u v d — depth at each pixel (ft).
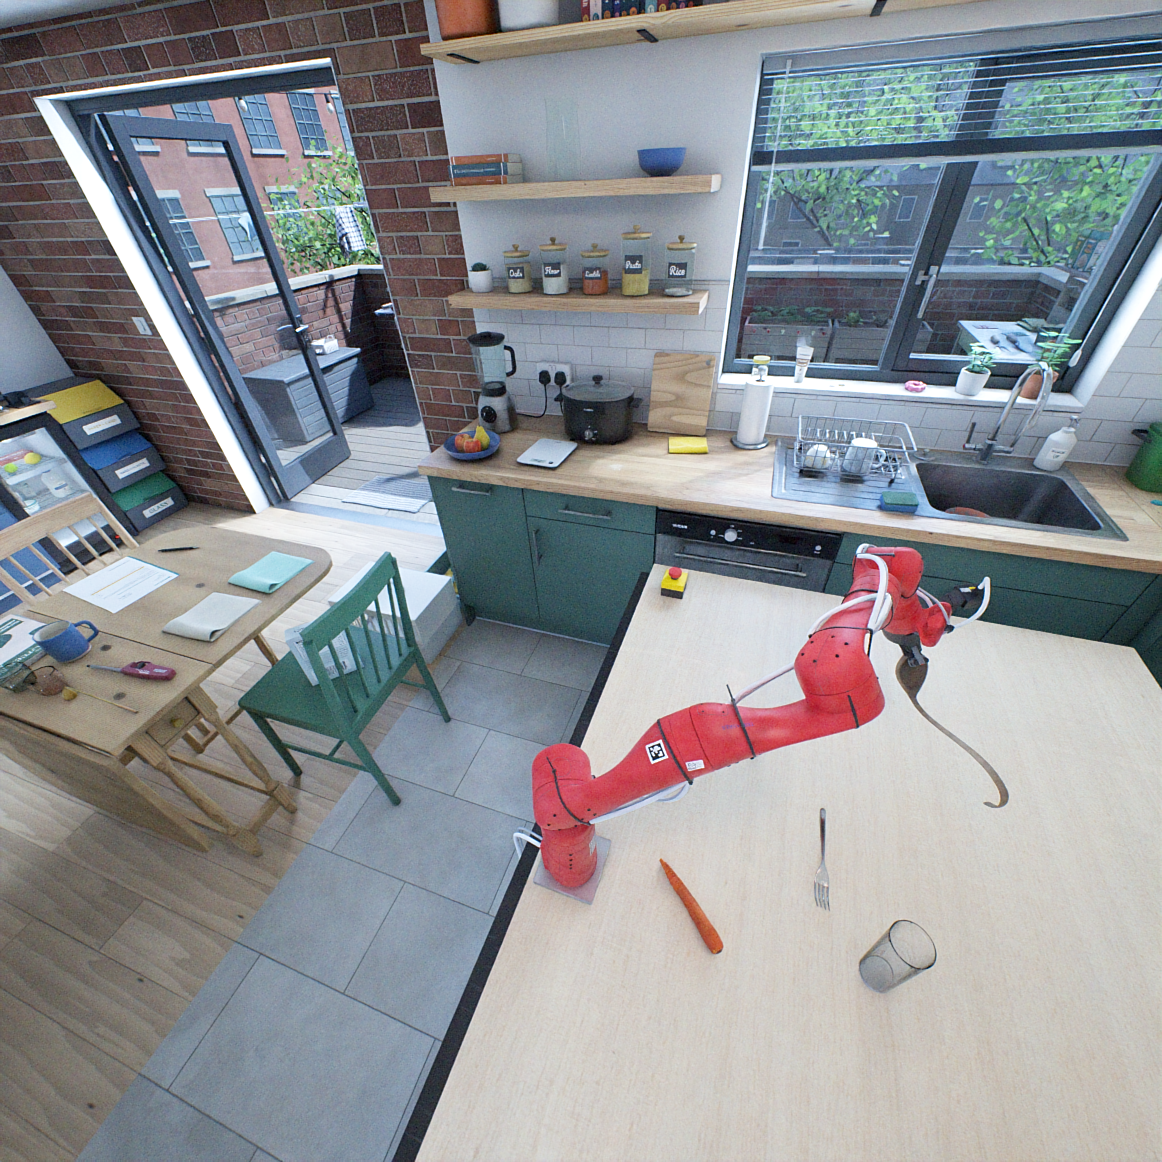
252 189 9.934
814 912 2.829
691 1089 2.302
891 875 2.961
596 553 6.411
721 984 2.594
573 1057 2.400
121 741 3.863
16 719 4.165
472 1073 2.370
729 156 5.075
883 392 5.905
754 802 3.333
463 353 7.343
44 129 7.267
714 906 2.870
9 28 6.553
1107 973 2.572
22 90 7.028
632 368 6.662
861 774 3.458
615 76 4.978
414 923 4.969
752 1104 2.258
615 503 5.845
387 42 5.389
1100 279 5.065
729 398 6.504
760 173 5.366
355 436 14.733
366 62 5.556
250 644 8.119
